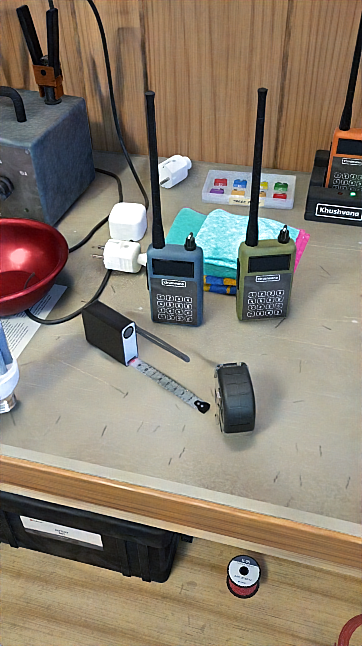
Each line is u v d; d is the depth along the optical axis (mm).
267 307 660
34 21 886
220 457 543
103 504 552
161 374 613
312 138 891
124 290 723
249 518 502
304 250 774
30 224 735
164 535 1015
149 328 672
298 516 499
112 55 888
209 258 721
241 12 804
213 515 514
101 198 881
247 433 543
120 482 527
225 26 821
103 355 642
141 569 1135
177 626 1109
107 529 1043
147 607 1135
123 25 856
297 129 888
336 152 782
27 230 739
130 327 600
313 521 496
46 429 571
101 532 1057
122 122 955
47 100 808
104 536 1094
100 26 770
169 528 624
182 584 1165
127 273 747
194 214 805
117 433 566
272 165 936
